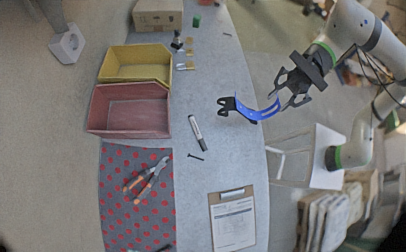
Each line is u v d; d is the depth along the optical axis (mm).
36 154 149
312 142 526
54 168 190
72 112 290
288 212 917
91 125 343
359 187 568
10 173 71
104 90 409
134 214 320
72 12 248
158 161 412
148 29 664
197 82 556
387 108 191
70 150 262
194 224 322
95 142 391
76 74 308
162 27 657
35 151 149
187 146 443
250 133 475
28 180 107
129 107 481
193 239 294
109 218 297
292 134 727
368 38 135
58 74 237
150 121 464
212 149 443
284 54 1915
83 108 342
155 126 458
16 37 103
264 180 396
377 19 96
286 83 345
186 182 389
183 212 341
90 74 379
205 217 336
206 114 499
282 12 2657
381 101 227
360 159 255
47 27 178
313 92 1631
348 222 392
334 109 1527
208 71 585
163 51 507
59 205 161
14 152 96
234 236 296
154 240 281
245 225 316
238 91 551
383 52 109
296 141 1294
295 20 2582
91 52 374
